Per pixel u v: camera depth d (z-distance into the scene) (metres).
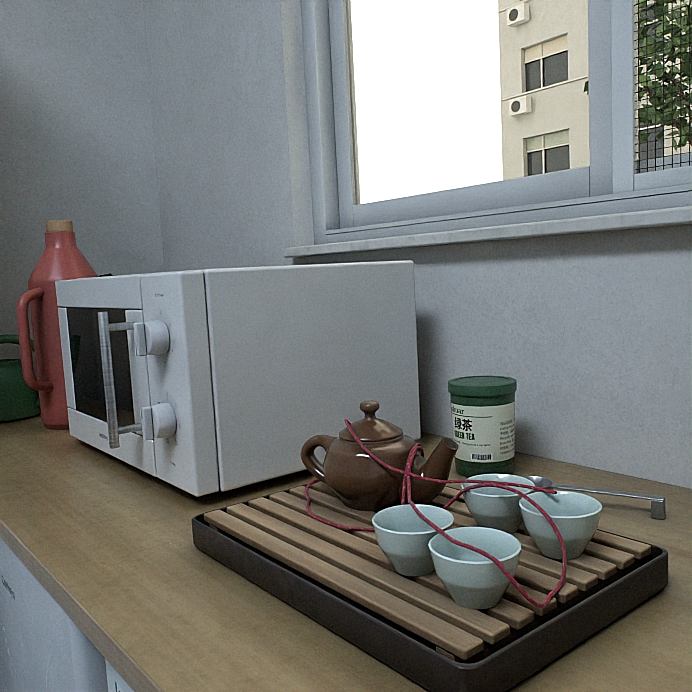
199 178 1.590
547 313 0.895
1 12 1.524
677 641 0.467
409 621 0.446
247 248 1.458
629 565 0.524
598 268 0.831
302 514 0.652
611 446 0.844
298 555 0.558
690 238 0.743
